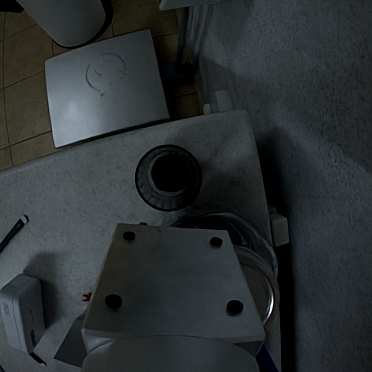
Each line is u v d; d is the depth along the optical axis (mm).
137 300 87
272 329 397
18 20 1071
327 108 261
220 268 110
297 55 286
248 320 82
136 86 1050
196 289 96
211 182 365
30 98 1134
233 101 644
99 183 358
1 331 377
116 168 357
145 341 67
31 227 359
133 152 356
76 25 921
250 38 412
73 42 1057
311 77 273
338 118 245
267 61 380
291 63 308
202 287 98
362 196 231
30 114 1144
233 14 446
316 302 379
